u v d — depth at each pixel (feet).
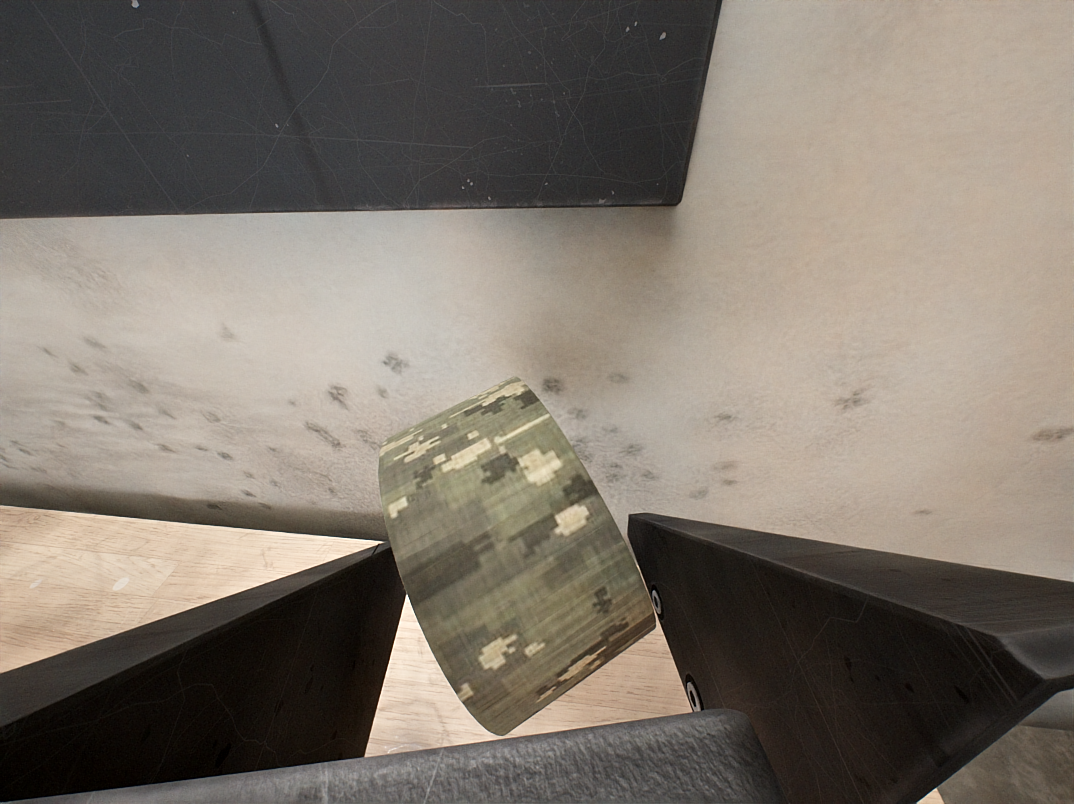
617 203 0.628
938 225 0.636
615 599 0.317
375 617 0.274
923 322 0.756
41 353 1.123
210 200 0.699
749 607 0.172
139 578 1.383
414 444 0.383
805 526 1.310
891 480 1.095
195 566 1.413
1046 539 1.212
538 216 0.699
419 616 0.284
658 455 1.132
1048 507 1.102
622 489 1.276
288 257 0.813
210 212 0.717
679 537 0.248
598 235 0.710
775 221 0.660
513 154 0.595
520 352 0.922
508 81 0.534
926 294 0.717
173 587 1.352
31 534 1.547
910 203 0.619
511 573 0.298
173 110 0.603
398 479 0.345
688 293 0.770
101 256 0.863
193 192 0.692
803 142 0.580
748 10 0.491
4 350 1.133
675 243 0.705
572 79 0.525
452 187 0.639
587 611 0.310
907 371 0.838
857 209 0.633
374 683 0.263
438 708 1.054
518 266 0.770
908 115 0.544
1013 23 0.471
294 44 0.531
